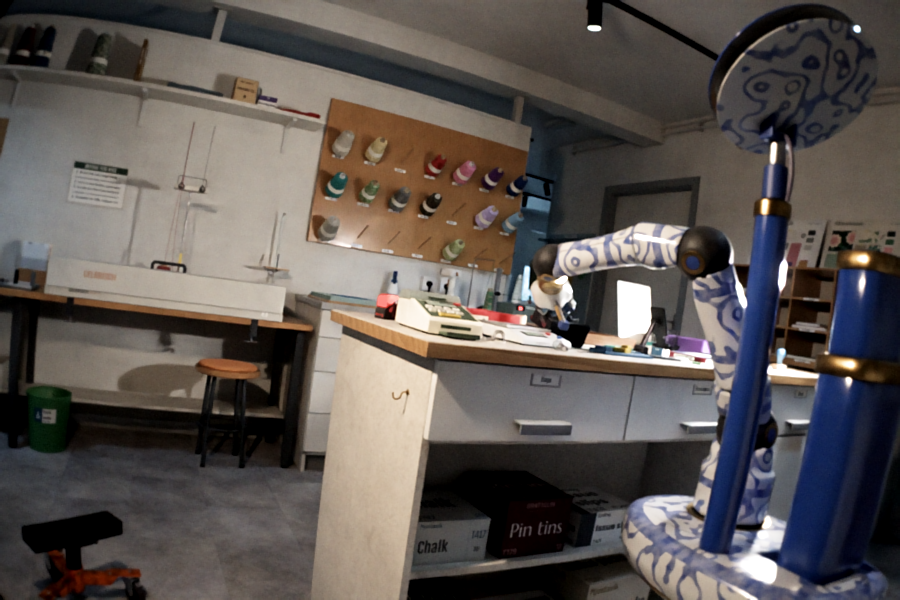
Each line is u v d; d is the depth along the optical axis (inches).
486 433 45.23
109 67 107.71
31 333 102.89
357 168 134.33
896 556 92.92
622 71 142.60
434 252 145.15
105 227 111.24
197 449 110.67
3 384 95.31
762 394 32.46
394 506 46.31
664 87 147.53
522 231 404.13
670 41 120.54
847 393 29.46
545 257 45.71
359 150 134.14
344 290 136.72
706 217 159.30
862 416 28.87
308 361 115.78
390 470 47.78
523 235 404.77
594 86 156.45
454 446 57.61
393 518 46.22
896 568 86.55
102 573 54.00
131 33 108.85
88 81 101.06
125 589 55.63
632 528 38.52
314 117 121.21
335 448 60.72
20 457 85.44
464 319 48.65
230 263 124.22
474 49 143.96
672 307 170.93
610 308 194.50
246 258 125.74
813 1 88.60
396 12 127.98
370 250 137.57
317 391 112.35
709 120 158.72
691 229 37.13
